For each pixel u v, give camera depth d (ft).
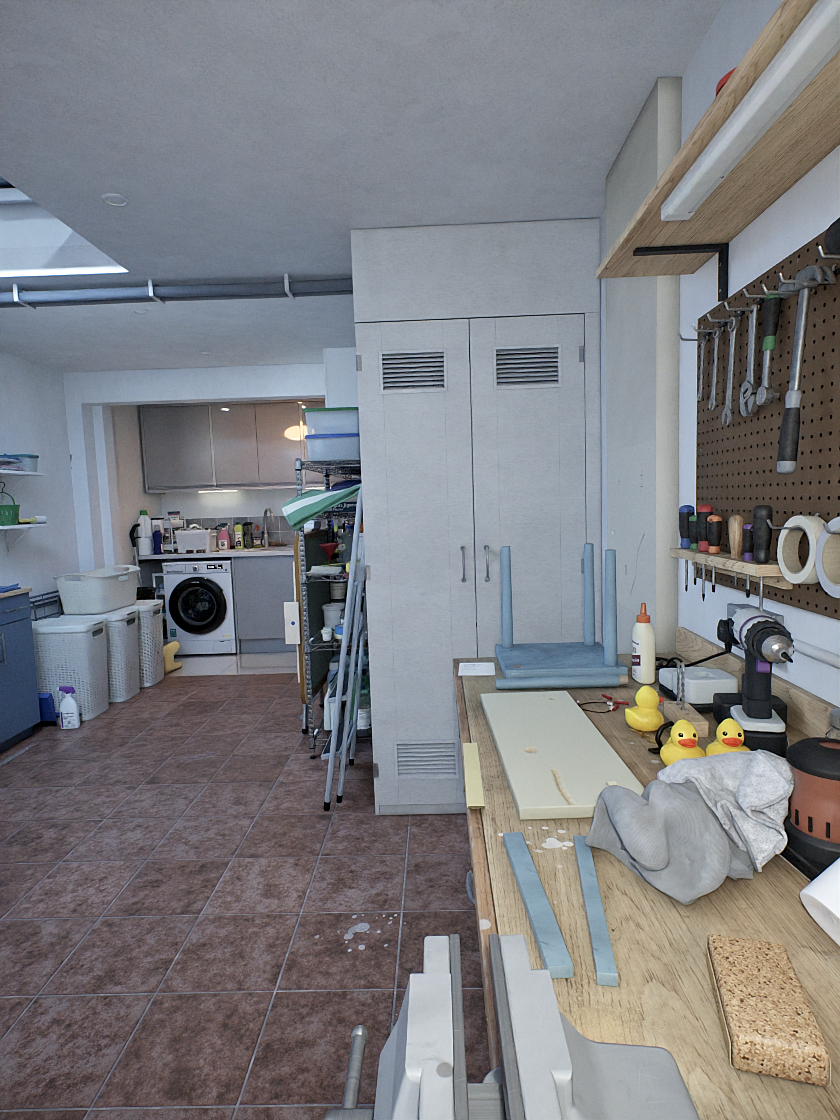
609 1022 1.716
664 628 5.747
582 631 8.416
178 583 18.329
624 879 2.343
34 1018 5.500
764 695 3.327
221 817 8.892
